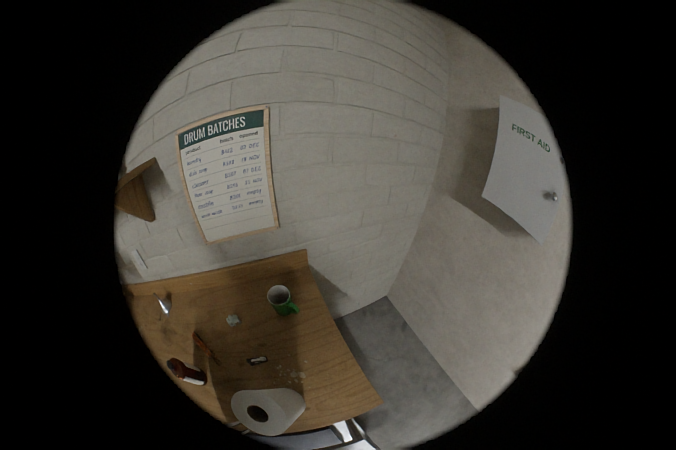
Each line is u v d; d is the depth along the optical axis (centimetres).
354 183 58.0
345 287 98.4
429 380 69.6
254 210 44.5
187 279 40.0
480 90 31.4
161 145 16.5
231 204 39.5
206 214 36.2
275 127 35.1
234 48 12.7
